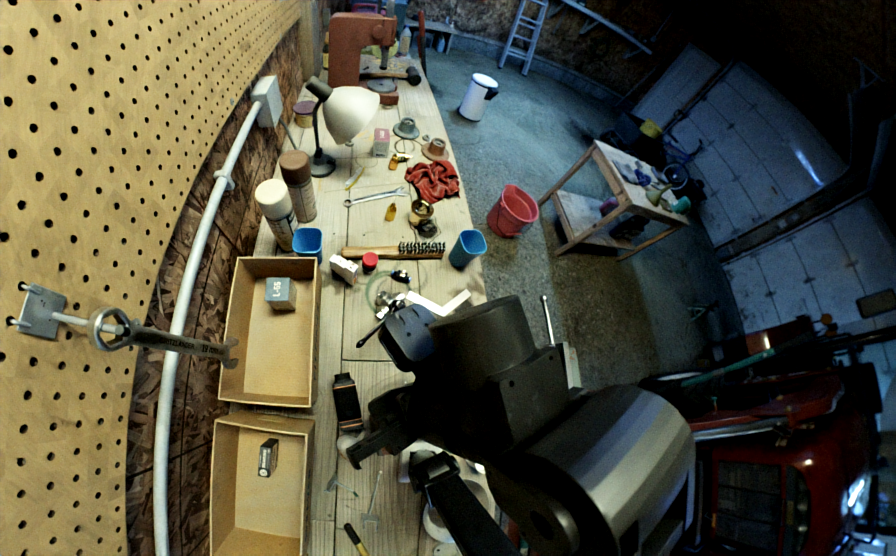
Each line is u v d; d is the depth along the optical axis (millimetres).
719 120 1320
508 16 2465
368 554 328
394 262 600
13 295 82
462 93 2380
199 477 311
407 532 358
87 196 140
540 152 2028
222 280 451
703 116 1577
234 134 436
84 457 115
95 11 87
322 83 466
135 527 154
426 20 2717
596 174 2005
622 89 2837
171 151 240
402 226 642
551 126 2297
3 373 69
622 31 1783
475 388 114
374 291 569
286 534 347
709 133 1560
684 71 1670
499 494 81
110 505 122
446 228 646
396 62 1084
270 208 432
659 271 1537
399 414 202
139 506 173
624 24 1787
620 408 59
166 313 286
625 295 1419
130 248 197
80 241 138
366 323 539
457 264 580
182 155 263
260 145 583
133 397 211
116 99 145
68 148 112
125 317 128
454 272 595
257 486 387
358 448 182
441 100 2262
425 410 173
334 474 406
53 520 66
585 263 1520
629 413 55
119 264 184
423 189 665
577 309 1367
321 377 490
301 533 278
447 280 585
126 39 129
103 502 116
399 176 716
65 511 79
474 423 116
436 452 417
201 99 275
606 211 1436
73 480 99
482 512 206
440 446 154
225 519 316
